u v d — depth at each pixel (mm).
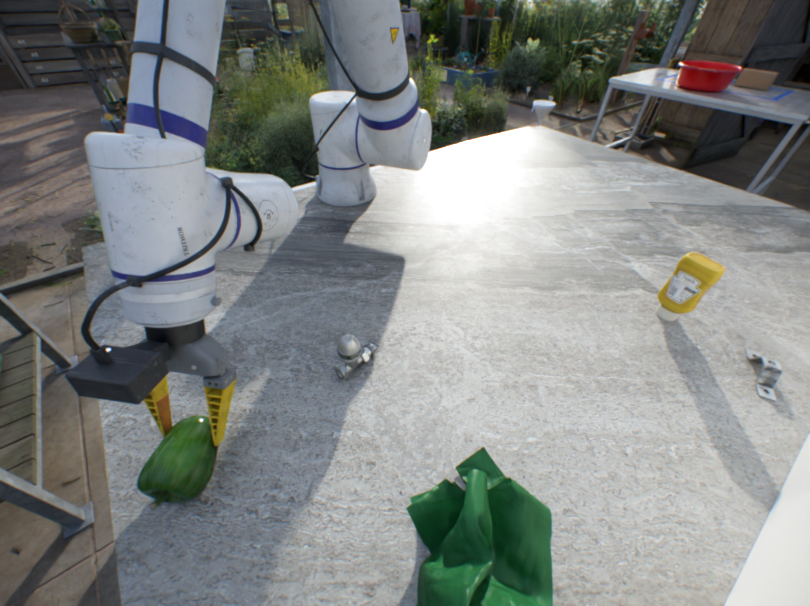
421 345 683
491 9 7663
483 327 722
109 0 3465
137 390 344
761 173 2311
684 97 2457
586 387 620
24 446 1090
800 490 456
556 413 581
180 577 413
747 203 1163
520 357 666
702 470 517
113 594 1025
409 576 418
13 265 2145
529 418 573
